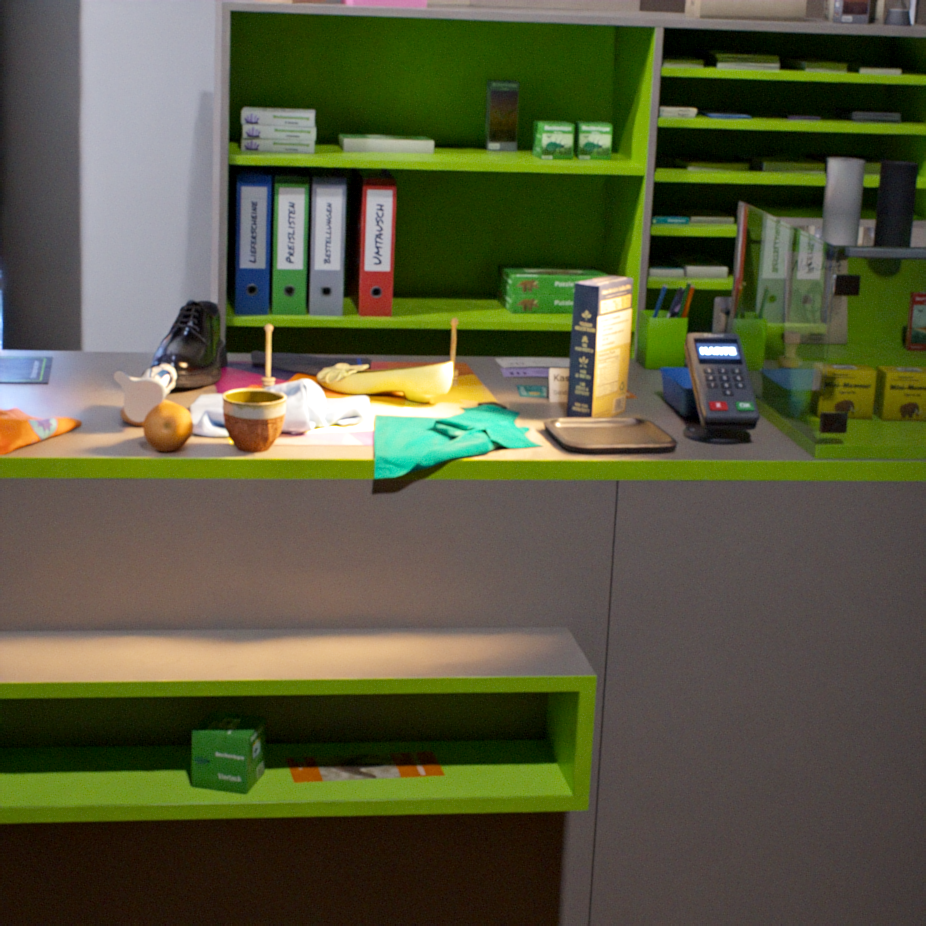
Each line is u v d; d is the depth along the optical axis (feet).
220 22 15.067
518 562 9.625
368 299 15.680
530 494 9.551
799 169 16.169
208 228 17.401
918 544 9.904
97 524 9.283
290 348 16.823
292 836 9.802
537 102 16.618
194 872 9.774
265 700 9.611
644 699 9.894
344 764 9.461
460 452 9.455
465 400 10.627
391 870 9.922
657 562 9.728
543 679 9.081
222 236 15.241
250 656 9.161
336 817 9.811
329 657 9.193
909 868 10.340
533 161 15.661
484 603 9.651
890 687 10.072
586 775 9.228
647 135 15.553
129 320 17.510
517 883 10.039
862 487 9.787
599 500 9.608
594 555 9.673
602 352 10.210
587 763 9.214
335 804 9.083
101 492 9.249
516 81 16.203
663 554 9.723
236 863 9.794
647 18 15.303
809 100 16.946
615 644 9.801
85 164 17.270
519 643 9.484
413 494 9.467
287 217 15.433
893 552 9.895
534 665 9.208
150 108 17.067
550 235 16.907
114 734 9.543
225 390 10.609
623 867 10.102
